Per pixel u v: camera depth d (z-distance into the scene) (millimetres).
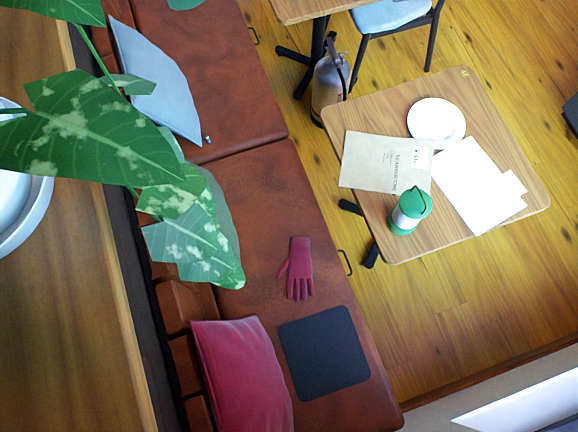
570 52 2496
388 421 1393
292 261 1554
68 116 222
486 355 1937
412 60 2471
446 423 1331
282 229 1608
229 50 1878
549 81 2428
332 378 1434
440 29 2546
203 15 1943
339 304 1517
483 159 1429
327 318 1499
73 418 303
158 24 1926
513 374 1670
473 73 1548
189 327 1216
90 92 227
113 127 221
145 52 1496
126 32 1479
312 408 1406
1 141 216
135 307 1051
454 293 2030
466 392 1668
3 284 335
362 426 1388
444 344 1953
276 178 1677
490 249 2101
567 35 2537
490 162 1427
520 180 1409
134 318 1015
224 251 497
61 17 247
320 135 2307
